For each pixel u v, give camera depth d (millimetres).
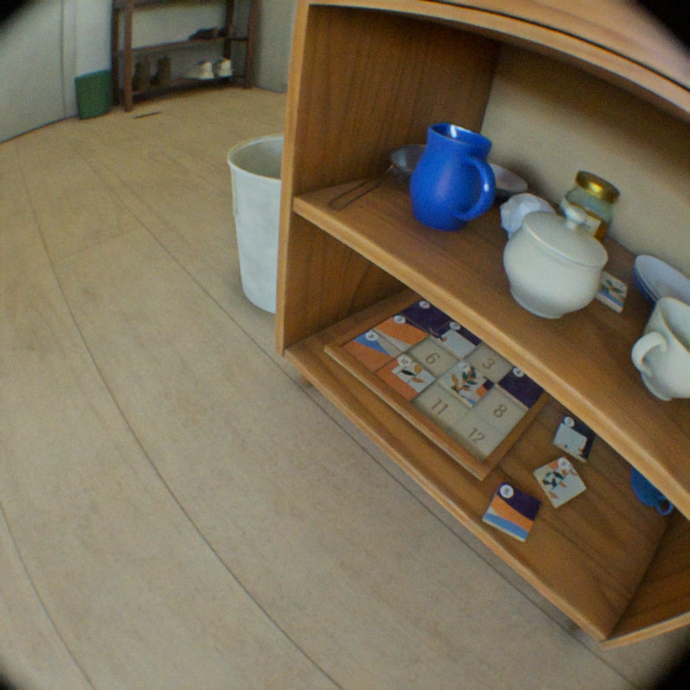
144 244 881
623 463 505
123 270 811
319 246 508
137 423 572
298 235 472
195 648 370
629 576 381
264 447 573
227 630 393
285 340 586
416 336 623
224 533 480
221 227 949
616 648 368
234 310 755
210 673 351
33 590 368
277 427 598
